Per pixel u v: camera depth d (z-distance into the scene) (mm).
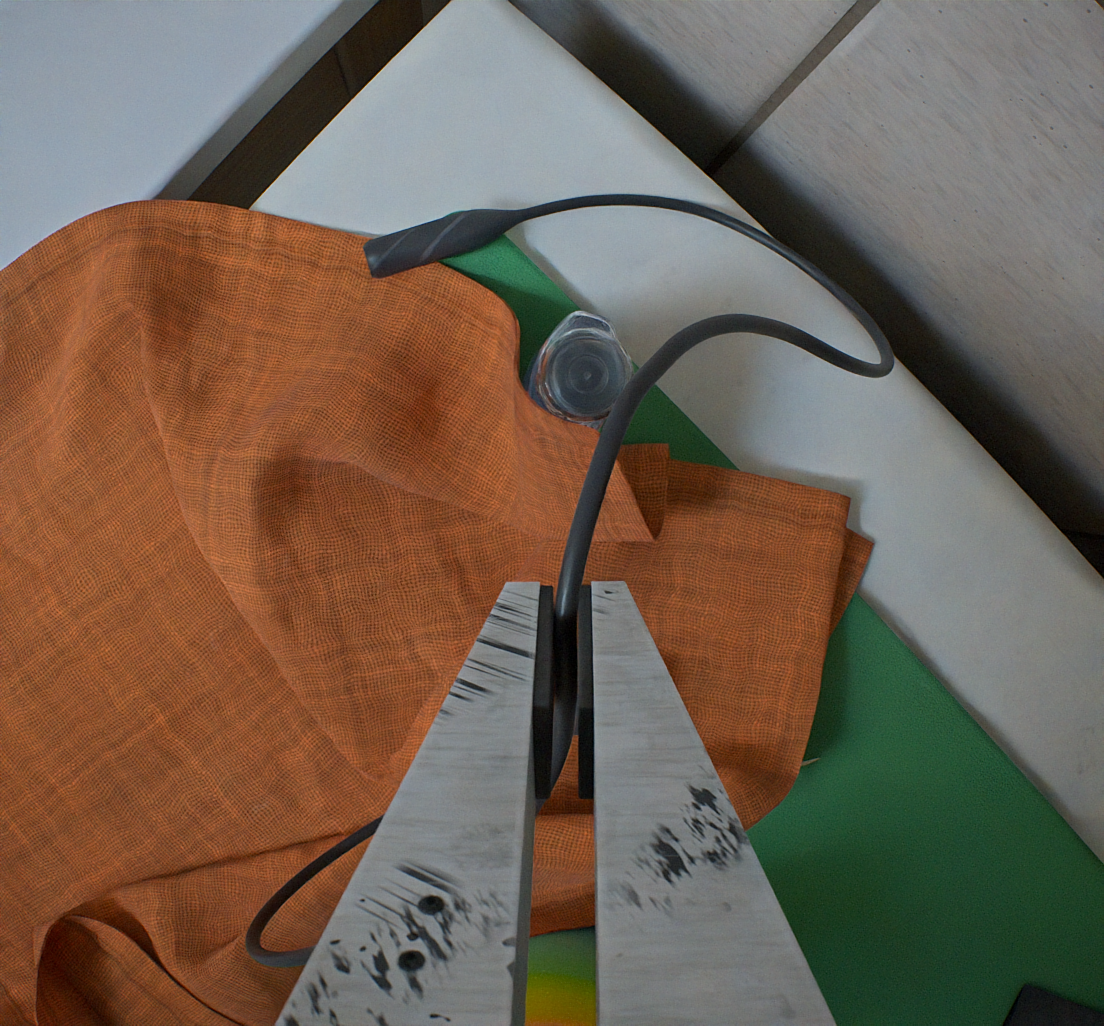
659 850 112
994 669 334
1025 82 220
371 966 98
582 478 271
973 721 329
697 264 322
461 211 312
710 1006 92
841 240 377
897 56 252
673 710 136
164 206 310
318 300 312
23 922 312
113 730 311
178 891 305
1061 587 334
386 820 118
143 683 311
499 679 144
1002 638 333
